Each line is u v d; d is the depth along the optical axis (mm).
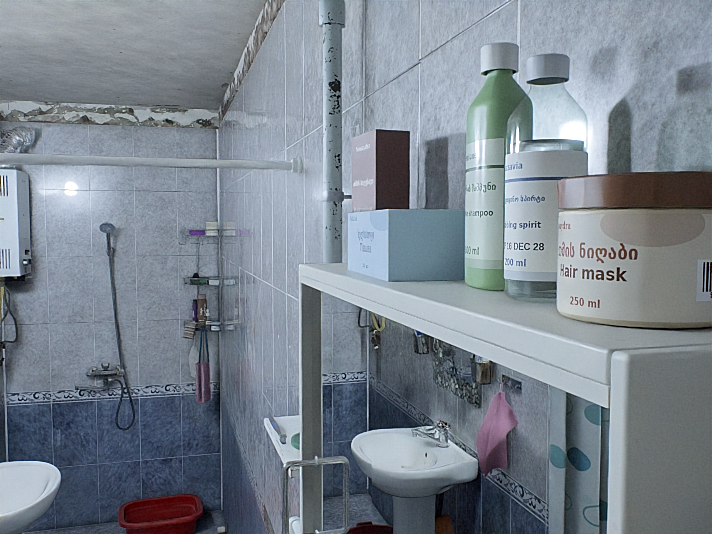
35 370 3966
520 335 329
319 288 766
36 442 3992
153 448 4182
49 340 3979
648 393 255
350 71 1177
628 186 313
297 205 1674
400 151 793
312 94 1481
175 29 2474
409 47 891
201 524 4122
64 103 3930
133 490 4164
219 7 2226
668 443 259
